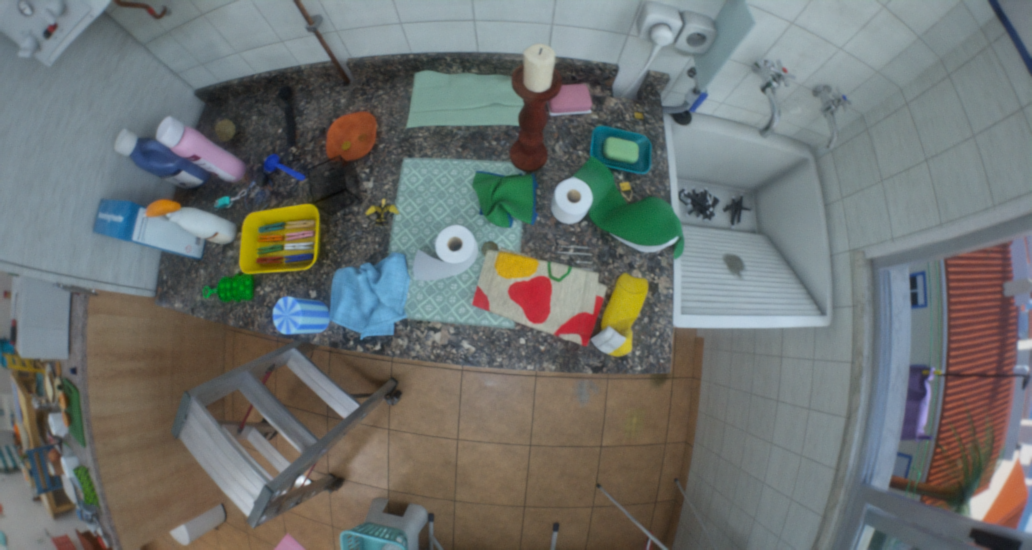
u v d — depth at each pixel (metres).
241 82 0.650
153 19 0.360
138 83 0.446
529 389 1.433
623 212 0.604
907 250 0.450
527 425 1.404
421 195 0.645
